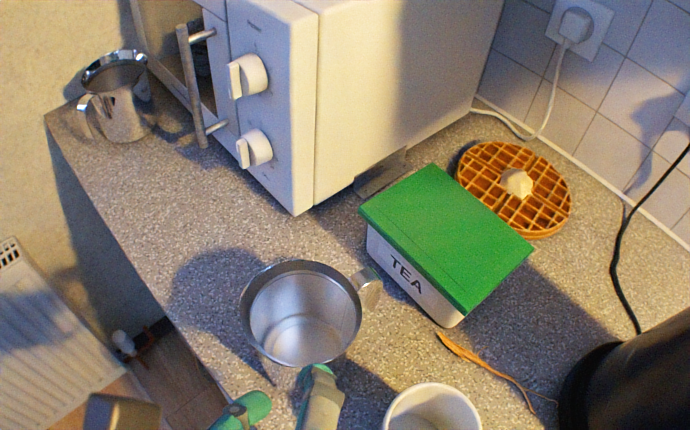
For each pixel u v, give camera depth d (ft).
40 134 2.204
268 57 1.262
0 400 2.673
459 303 1.321
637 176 1.916
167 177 1.899
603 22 1.629
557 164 2.144
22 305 2.413
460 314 1.421
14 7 1.659
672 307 1.645
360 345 1.488
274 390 1.368
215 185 1.887
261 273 1.243
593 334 1.555
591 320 1.593
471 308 1.314
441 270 1.388
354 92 1.471
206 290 1.573
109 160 1.944
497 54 2.179
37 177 2.348
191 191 1.858
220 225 1.758
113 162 1.938
